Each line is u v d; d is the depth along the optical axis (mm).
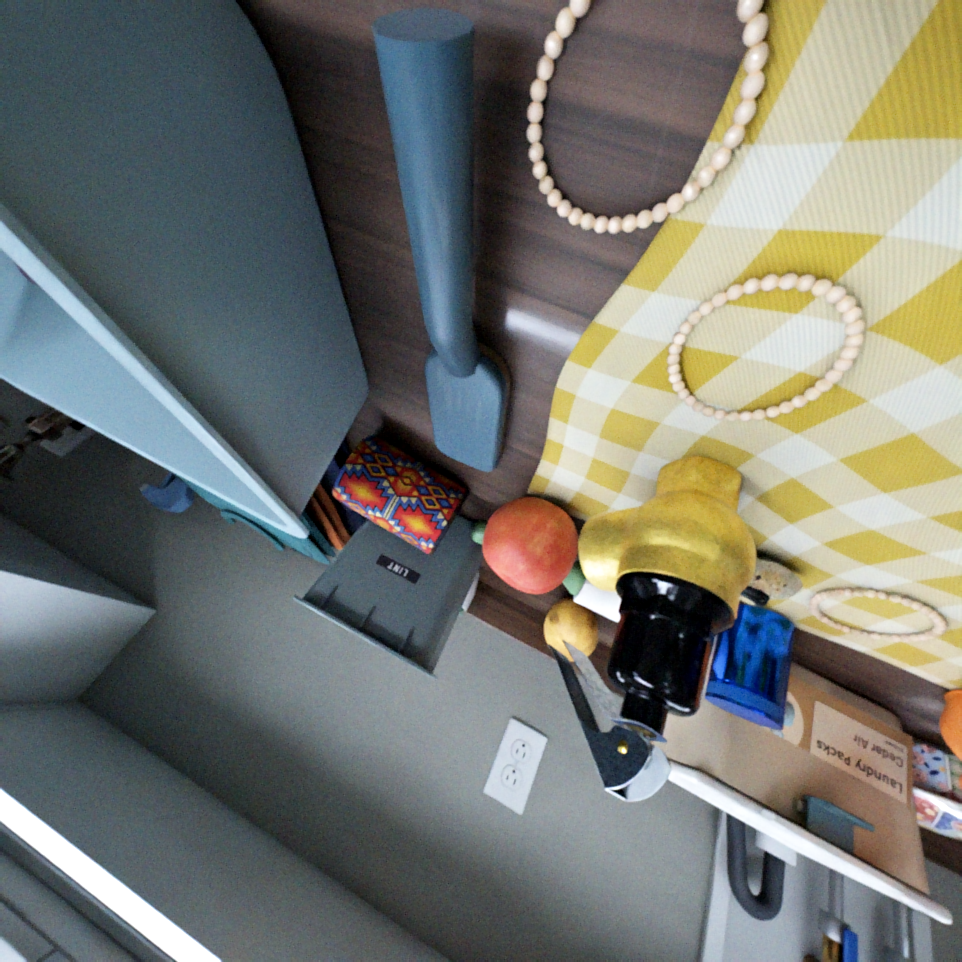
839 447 175
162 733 608
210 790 579
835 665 338
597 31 109
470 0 116
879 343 137
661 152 124
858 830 302
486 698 663
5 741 456
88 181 109
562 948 527
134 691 631
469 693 665
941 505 174
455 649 696
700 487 204
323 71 149
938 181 103
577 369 206
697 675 162
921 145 99
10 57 93
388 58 99
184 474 310
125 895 343
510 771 611
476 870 559
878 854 296
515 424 271
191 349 155
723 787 301
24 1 96
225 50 135
